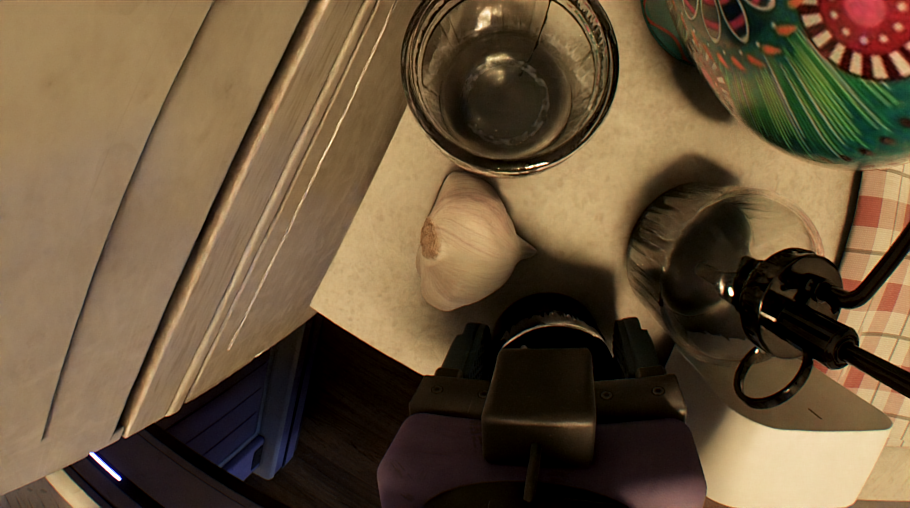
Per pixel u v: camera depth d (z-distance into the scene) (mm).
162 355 180
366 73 311
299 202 283
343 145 318
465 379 110
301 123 247
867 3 54
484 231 155
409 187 222
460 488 59
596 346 123
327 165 302
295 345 794
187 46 145
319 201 313
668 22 179
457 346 140
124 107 126
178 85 148
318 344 908
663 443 54
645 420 66
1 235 88
